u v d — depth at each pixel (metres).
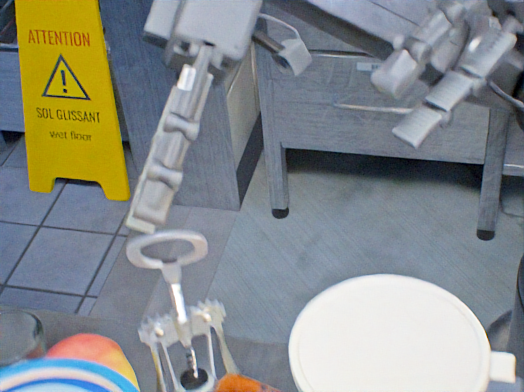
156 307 2.009
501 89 0.846
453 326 0.613
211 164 2.143
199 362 0.746
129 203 2.286
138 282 2.074
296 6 0.831
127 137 2.306
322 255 2.087
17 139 2.535
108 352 0.678
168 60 0.742
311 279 2.033
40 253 2.174
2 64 2.228
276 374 0.730
